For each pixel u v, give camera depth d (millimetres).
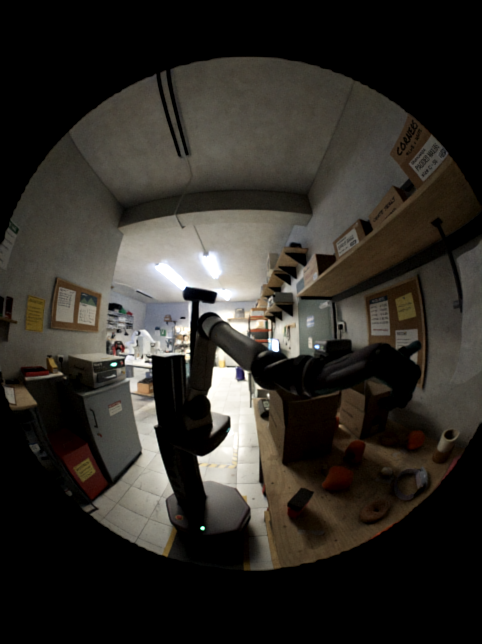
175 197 1477
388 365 122
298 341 2154
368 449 368
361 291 845
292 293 2403
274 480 331
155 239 2307
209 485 698
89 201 848
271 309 2876
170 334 4292
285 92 351
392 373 110
